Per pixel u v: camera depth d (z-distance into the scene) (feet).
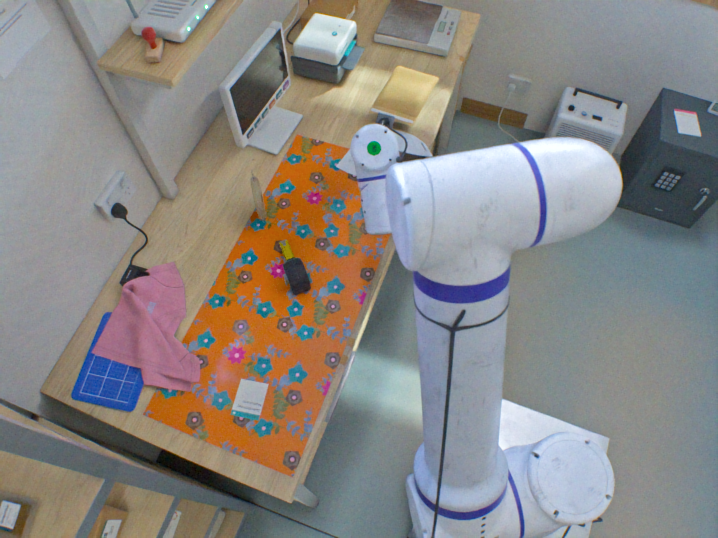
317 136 5.310
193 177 5.080
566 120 7.287
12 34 2.886
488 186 1.711
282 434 3.891
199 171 5.115
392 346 7.319
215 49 5.062
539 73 8.165
